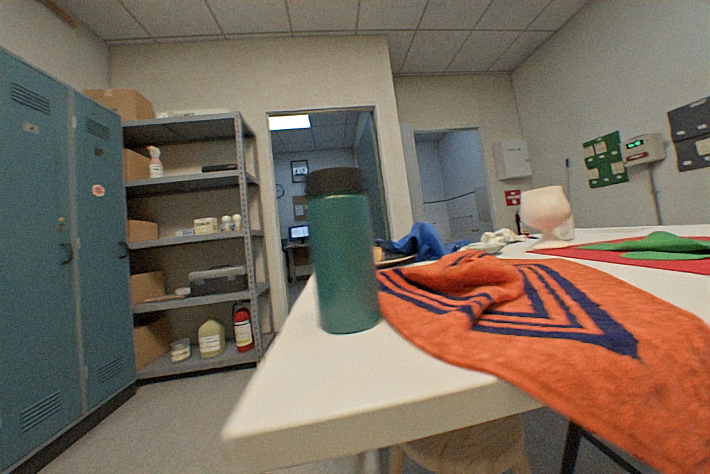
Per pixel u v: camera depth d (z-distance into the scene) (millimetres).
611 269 304
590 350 137
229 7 1701
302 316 281
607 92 1949
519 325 180
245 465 112
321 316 228
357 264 221
